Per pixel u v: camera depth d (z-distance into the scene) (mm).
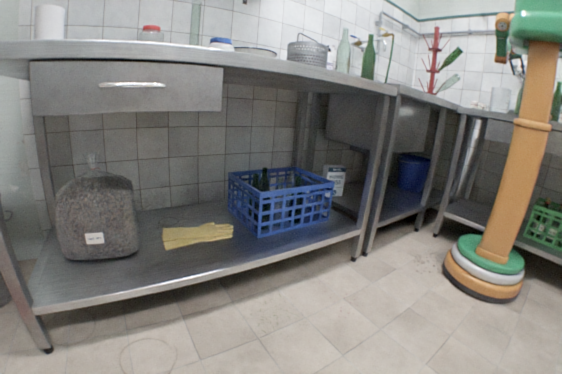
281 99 1439
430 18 1803
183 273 771
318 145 1691
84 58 441
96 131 991
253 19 1202
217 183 1388
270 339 772
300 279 1095
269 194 989
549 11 587
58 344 606
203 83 598
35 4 696
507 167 858
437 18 1752
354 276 1128
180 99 582
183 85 575
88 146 990
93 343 647
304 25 1363
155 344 696
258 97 1361
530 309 829
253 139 1424
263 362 683
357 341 769
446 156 1910
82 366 562
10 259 462
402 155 1935
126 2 883
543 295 903
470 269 974
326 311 910
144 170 1159
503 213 883
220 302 921
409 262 1245
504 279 868
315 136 1566
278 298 970
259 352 718
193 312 855
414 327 817
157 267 782
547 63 670
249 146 1424
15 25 684
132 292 666
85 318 732
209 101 621
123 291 652
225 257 882
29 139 842
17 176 852
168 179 1236
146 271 754
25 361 515
